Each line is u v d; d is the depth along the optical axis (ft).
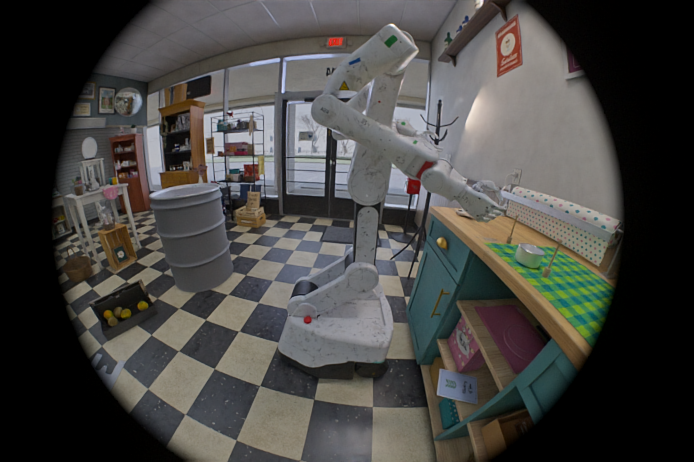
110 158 8.317
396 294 5.074
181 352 2.678
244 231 8.642
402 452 1.529
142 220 8.854
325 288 2.681
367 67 1.298
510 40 2.358
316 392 2.501
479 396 1.455
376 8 5.285
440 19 5.171
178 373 2.257
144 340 2.591
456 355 2.011
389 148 1.559
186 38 5.920
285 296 4.801
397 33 1.120
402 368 2.943
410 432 1.807
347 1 5.002
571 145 1.630
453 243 2.397
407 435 1.769
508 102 2.980
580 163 1.507
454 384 1.679
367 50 1.224
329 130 9.407
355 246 2.578
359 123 1.513
